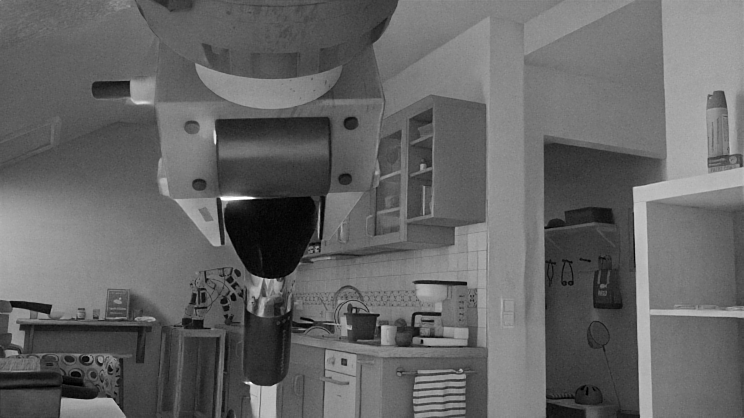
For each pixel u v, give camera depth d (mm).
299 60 230
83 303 6060
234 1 207
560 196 5761
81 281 6075
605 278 5123
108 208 6240
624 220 5099
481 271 3702
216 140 271
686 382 2184
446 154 3656
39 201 6015
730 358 2277
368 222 4283
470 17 3897
